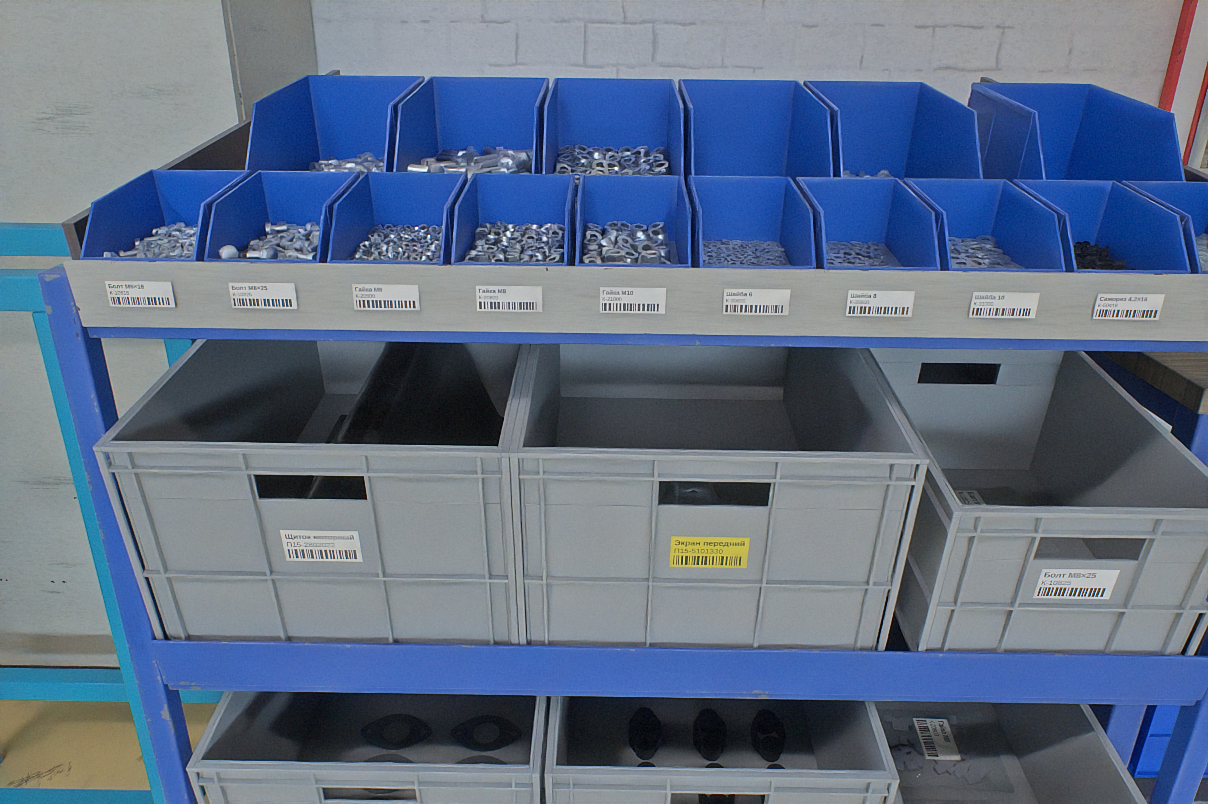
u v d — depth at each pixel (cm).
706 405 144.8
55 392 99.1
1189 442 113.8
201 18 124.7
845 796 100.1
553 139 104.4
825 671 95.0
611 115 111.7
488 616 92.9
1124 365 125.0
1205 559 87.9
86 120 130.2
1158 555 88.4
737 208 91.6
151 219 90.2
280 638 96.0
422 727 135.3
